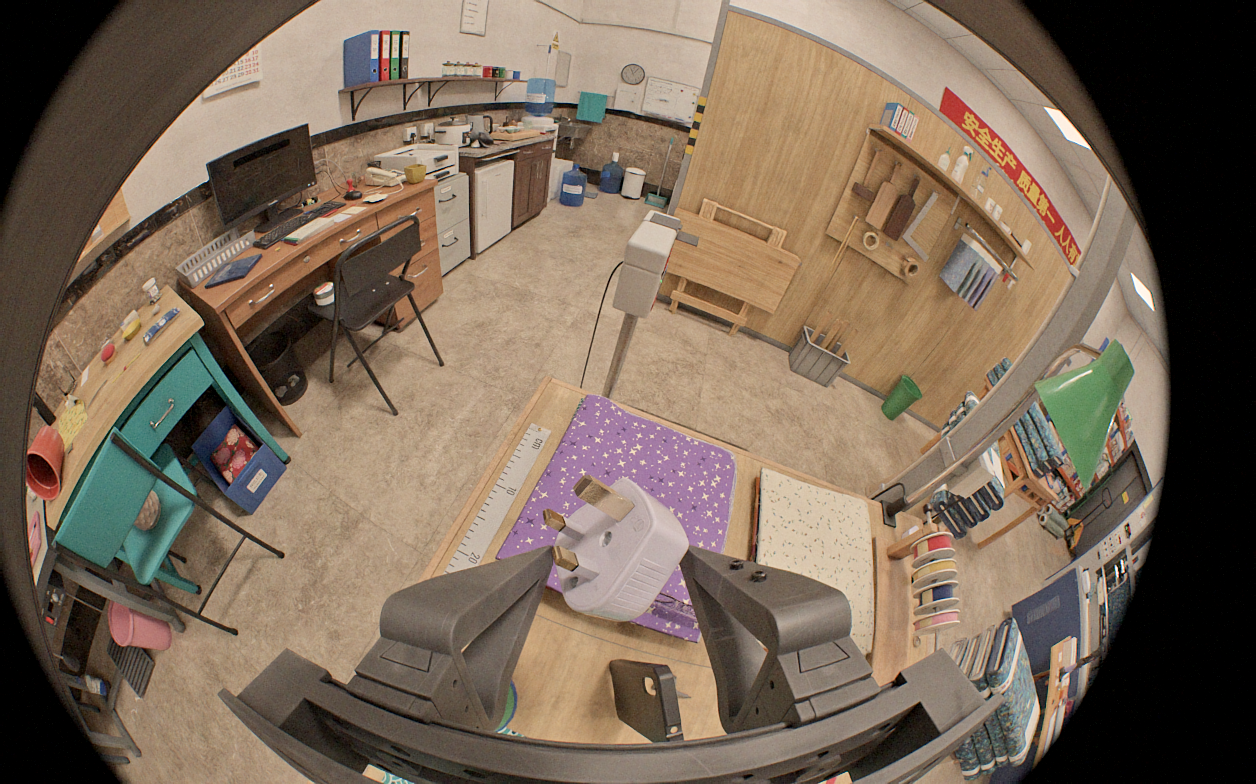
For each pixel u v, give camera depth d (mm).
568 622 326
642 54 2627
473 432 1399
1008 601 722
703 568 97
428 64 1444
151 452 487
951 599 204
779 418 1675
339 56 907
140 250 514
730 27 910
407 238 1058
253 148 765
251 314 825
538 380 1636
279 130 908
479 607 70
